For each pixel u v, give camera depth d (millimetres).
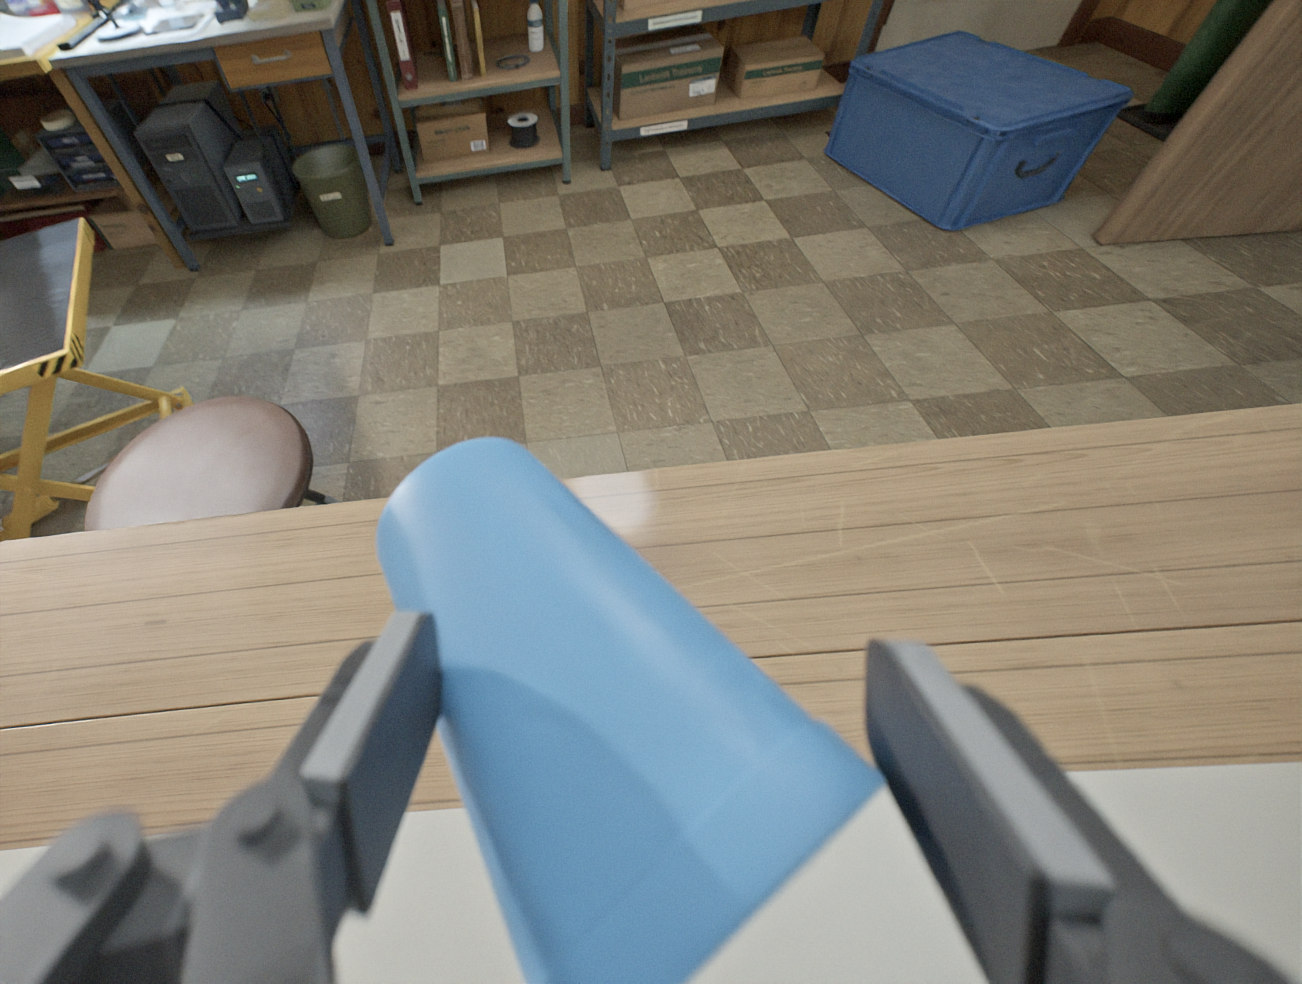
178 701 437
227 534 530
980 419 1354
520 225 2135
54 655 474
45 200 2073
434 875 350
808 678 397
